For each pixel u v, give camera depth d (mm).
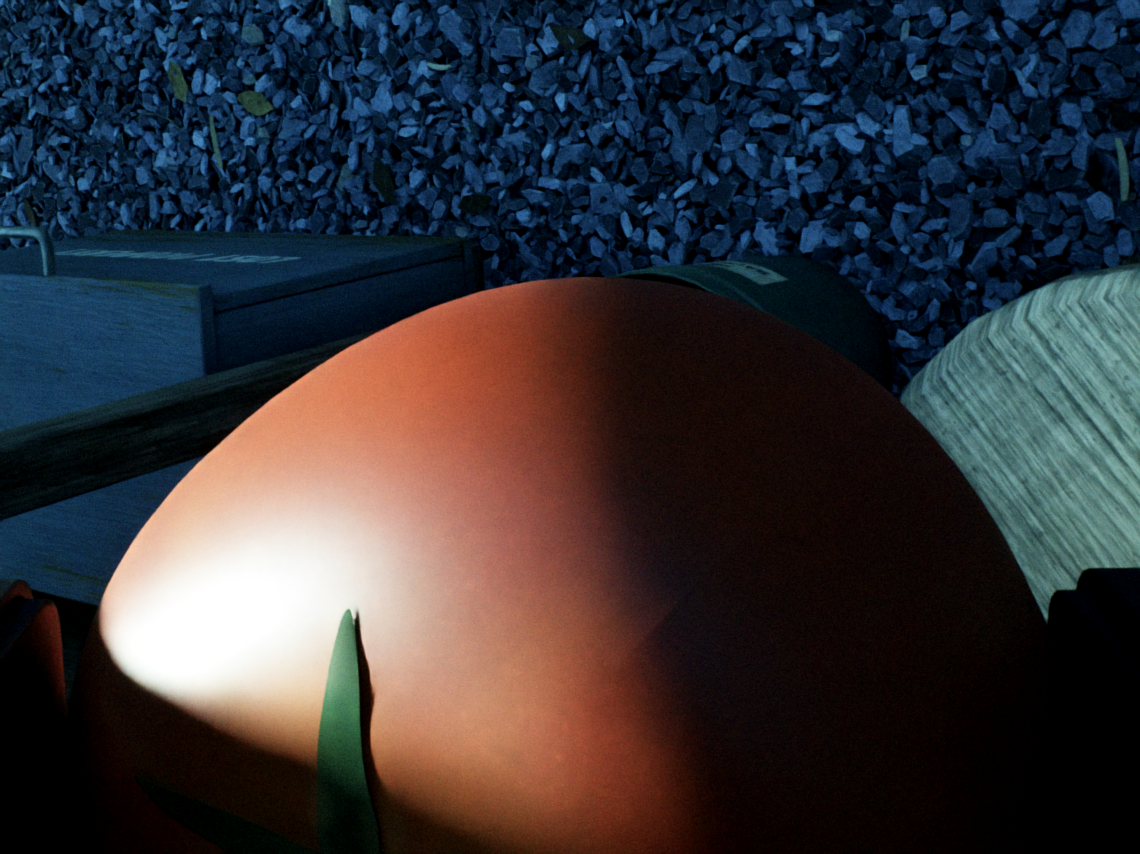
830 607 84
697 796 80
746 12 1325
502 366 93
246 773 92
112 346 1301
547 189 1485
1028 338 747
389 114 1590
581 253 1469
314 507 91
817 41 1316
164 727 95
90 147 1884
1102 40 1158
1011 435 758
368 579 87
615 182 1436
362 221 1626
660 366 93
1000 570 93
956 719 84
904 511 90
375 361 99
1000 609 91
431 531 87
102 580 1350
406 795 86
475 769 84
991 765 85
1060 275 1205
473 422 90
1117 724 94
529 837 83
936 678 85
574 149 1449
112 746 98
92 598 1362
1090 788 99
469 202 1529
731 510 85
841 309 1246
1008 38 1203
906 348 1302
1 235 1382
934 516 92
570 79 1447
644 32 1396
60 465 1065
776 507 86
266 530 93
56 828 110
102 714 99
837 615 84
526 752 83
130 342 1286
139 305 1273
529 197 1490
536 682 83
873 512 89
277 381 1212
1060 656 104
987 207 1225
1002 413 760
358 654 87
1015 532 763
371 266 1386
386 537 88
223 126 1735
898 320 1282
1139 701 90
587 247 1466
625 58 1421
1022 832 85
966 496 97
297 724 89
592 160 1445
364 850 88
